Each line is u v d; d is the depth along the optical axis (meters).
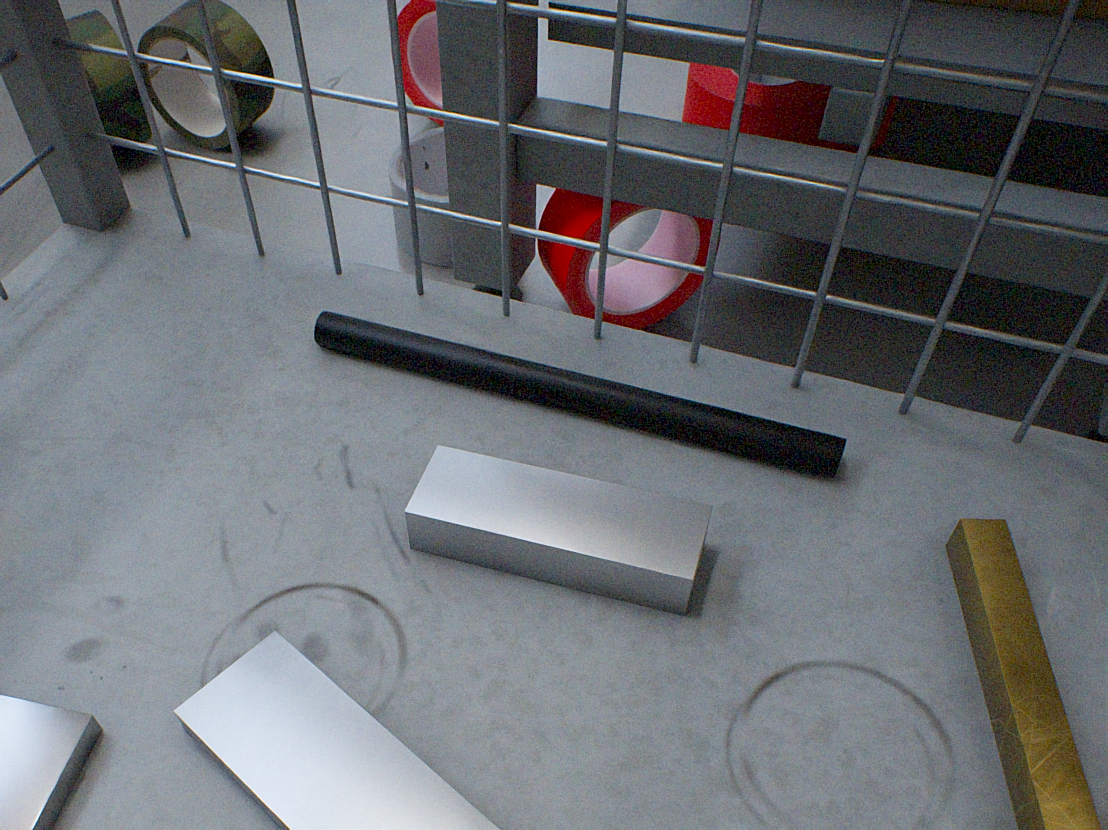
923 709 0.375
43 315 0.543
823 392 0.475
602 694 0.387
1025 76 0.500
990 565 0.390
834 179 0.542
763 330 0.697
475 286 0.731
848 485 0.441
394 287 0.540
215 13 0.807
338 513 0.448
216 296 0.544
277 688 0.380
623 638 0.401
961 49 0.515
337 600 0.420
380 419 0.482
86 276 0.561
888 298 0.709
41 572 0.438
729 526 0.431
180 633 0.415
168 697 0.397
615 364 0.495
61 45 0.510
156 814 0.368
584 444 0.464
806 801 0.357
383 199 0.499
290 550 0.437
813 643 0.395
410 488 0.455
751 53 0.372
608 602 0.412
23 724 0.380
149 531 0.448
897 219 0.544
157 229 0.583
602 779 0.366
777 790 0.360
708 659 0.393
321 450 0.472
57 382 0.510
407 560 0.431
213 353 0.517
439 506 0.414
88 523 0.453
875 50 0.520
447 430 0.475
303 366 0.507
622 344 0.503
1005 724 0.359
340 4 1.019
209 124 0.875
